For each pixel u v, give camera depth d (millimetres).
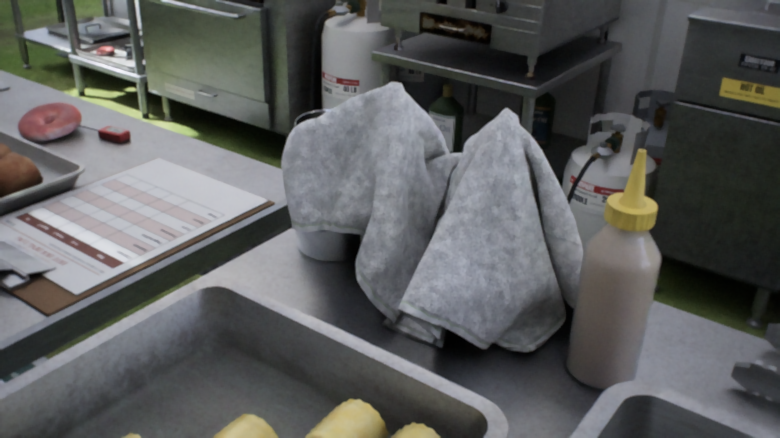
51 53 4725
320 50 3198
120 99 4009
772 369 662
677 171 2247
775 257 2169
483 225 669
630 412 527
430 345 729
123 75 3716
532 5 2351
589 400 666
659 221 2337
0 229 895
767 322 2357
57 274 812
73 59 3922
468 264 669
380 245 710
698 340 748
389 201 709
